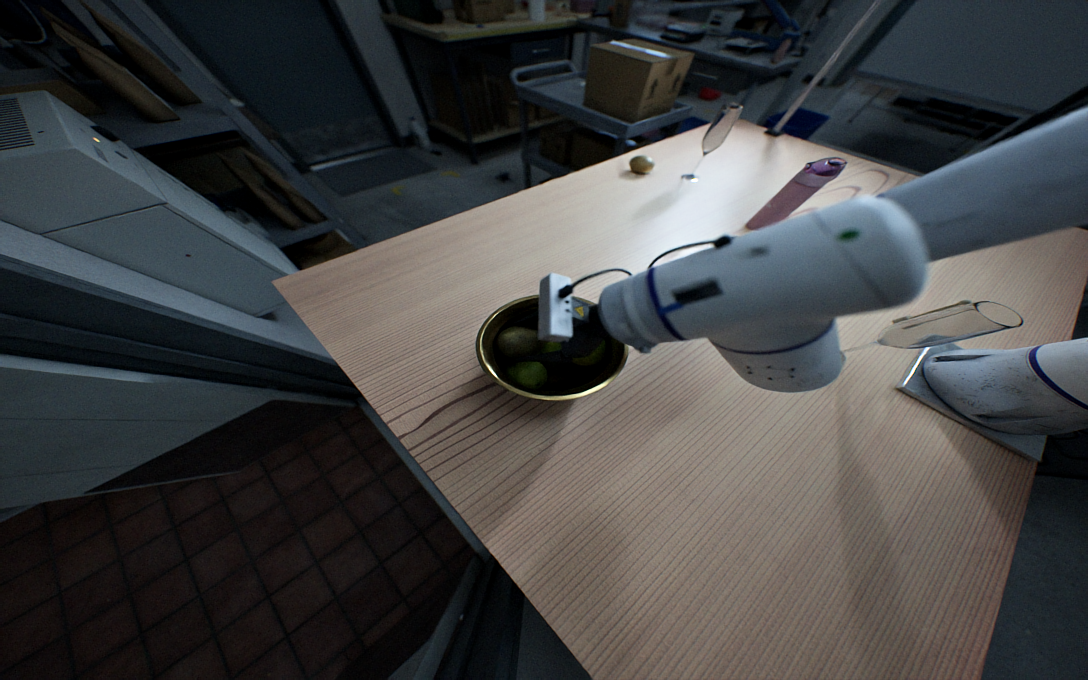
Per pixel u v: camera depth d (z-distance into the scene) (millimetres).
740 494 393
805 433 444
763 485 401
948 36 1760
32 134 440
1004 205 184
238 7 1543
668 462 412
